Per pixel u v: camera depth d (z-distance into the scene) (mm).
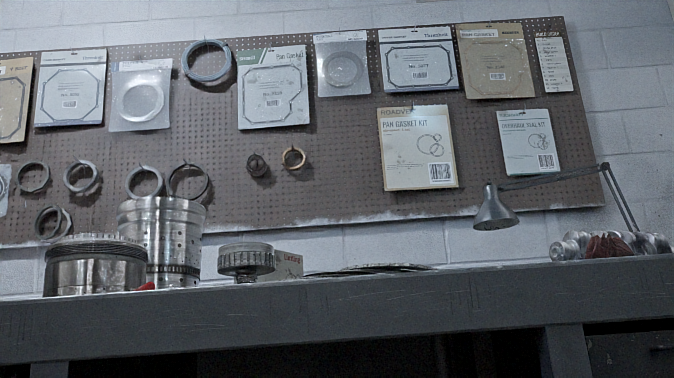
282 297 1200
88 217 2367
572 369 1153
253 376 2192
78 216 2369
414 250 2340
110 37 2674
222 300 1199
